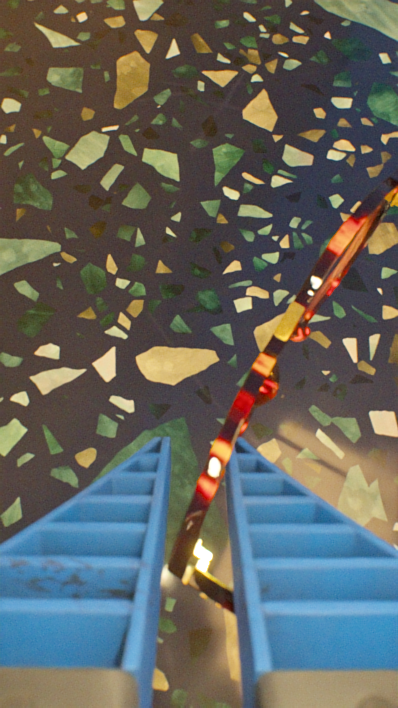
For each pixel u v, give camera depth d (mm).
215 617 227
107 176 316
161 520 103
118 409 260
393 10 407
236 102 351
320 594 85
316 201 323
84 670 63
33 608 74
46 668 63
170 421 260
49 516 97
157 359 272
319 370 278
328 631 74
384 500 254
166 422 259
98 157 321
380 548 89
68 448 250
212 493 114
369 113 358
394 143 349
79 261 291
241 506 101
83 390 262
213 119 342
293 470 256
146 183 316
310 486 253
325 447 262
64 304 279
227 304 289
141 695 67
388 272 307
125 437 254
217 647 222
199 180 321
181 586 231
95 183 313
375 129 353
